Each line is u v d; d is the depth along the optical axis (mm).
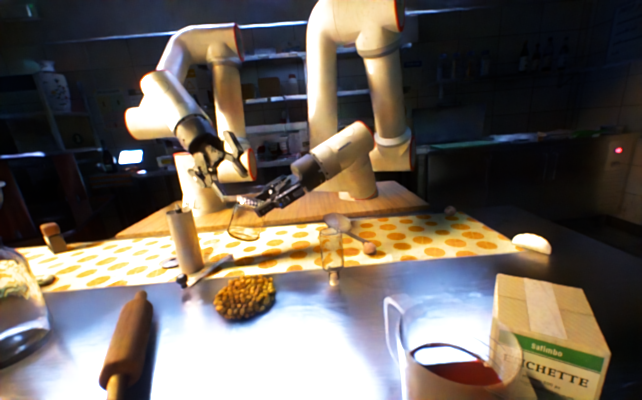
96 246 742
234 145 559
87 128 2733
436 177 2269
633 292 394
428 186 2291
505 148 2211
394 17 576
